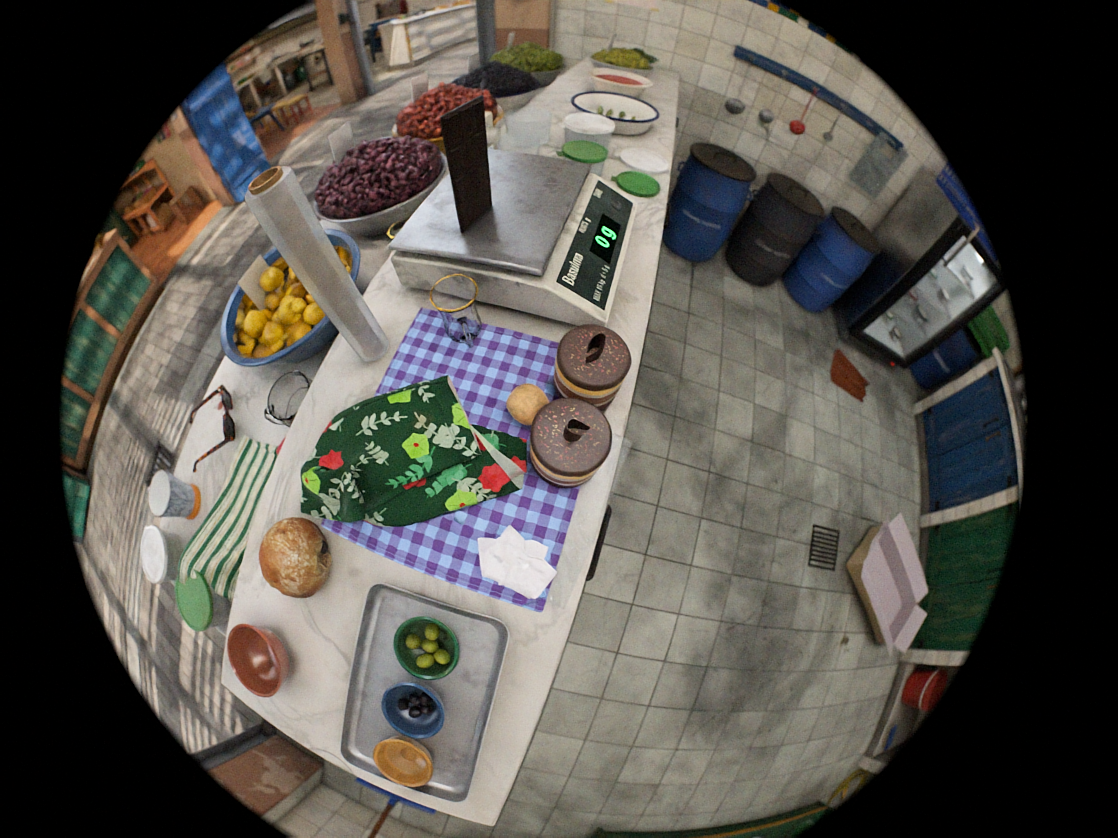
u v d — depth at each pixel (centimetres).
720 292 172.9
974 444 94.3
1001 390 73.9
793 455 142.0
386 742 26.6
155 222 210.9
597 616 118.9
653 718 103.8
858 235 119.5
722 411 148.2
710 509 133.3
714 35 79.1
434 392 43.6
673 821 81.9
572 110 76.9
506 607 36.4
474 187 38.0
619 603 120.6
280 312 54.2
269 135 273.5
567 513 40.2
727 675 109.2
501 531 39.3
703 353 158.3
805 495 135.5
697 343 160.1
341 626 34.4
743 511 133.6
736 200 134.3
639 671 111.3
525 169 48.3
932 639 83.0
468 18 342.3
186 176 179.3
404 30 263.9
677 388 151.3
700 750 97.0
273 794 51.3
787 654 110.6
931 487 125.2
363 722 29.9
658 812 84.9
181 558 37.4
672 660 112.5
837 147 101.1
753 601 119.9
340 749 26.5
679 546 128.2
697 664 111.5
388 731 29.8
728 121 120.9
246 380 58.2
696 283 174.0
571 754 98.4
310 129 260.5
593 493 41.2
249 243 186.9
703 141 137.9
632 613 119.3
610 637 116.1
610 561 126.1
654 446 141.9
